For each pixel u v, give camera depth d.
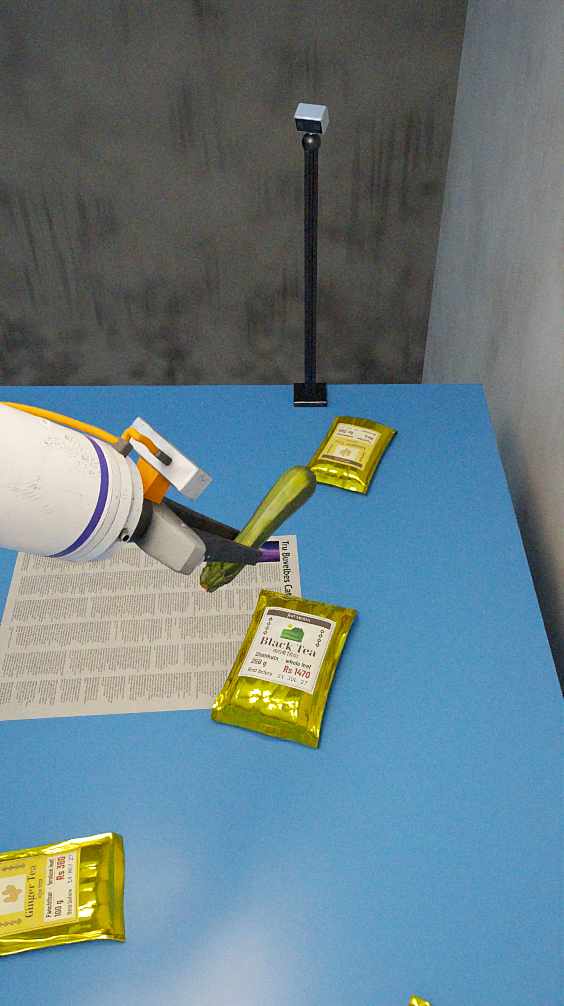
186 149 2.375
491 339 1.924
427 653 1.130
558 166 1.446
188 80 2.252
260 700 1.037
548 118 1.498
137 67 2.230
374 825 0.963
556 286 1.462
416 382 2.929
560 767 1.009
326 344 2.819
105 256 2.597
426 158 2.396
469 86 2.122
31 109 2.302
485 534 1.285
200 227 2.533
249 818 0.972
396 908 0.899
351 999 0.839
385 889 0.912
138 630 1.167
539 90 1.549
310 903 0.904
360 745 1.034
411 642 1.143
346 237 2.557
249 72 2.239
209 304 2.712
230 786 1.000
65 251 2.585
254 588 1.217
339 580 1.225
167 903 0.907
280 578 1.230
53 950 0.878
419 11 2.145
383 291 2.683
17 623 1.181
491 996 0.839
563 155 1.420
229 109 2.302
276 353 2.843
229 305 2.715
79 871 0.903
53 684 1.107
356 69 2.235
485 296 1.976
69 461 0.605
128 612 1.191
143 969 0.862
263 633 1.110
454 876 0.921
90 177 2.429
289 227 2.534
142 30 2.171
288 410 1.515
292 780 1.004
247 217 2.512
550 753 1.023
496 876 0.920
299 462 1.413
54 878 0.900
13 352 2.837
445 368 2.484
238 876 0.925
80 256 2.597
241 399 1.542
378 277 2.649
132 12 2.144
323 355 2.849
